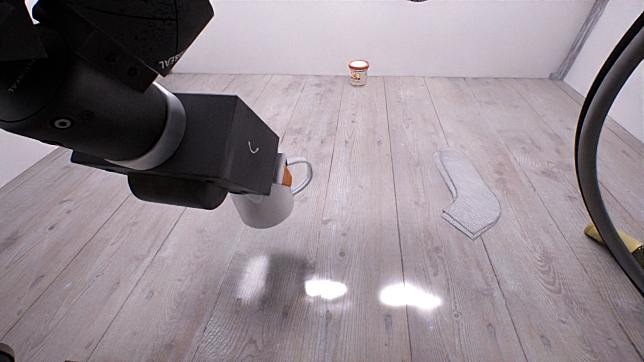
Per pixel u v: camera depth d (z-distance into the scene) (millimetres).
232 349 351
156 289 414
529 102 798
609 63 115
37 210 546
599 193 147
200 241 476
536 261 426
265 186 242
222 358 343
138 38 126
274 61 993
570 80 867
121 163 171
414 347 345
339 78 975
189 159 180
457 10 821
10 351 218
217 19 921
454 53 901
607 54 742
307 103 843
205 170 176
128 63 138
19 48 107
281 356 343
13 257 466
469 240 458
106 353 352
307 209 522
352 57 950
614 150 621
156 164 181
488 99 821
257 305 391
